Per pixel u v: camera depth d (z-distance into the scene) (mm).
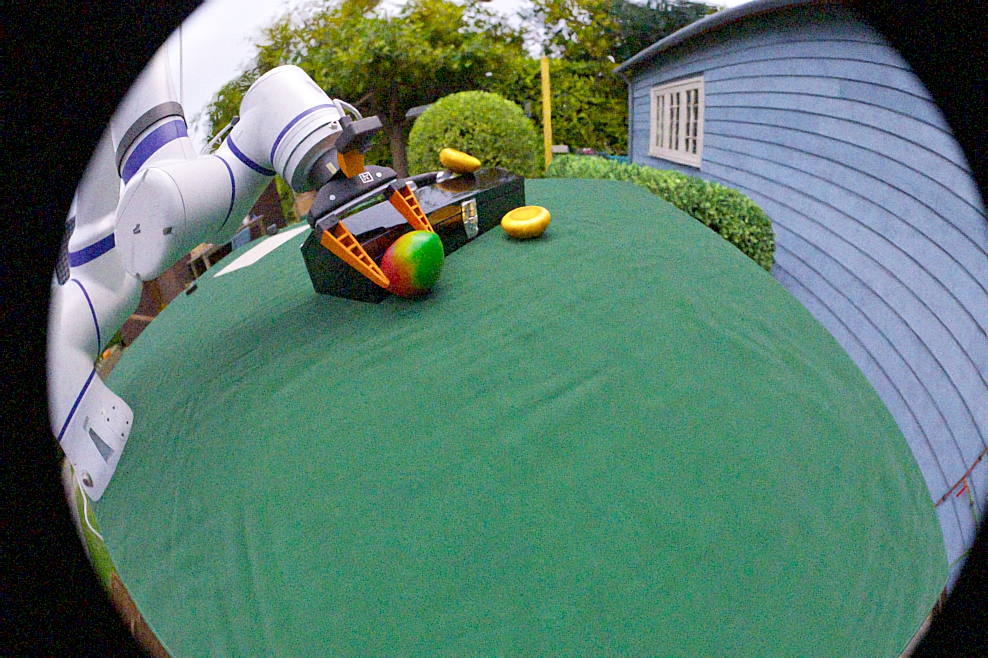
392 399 207
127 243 64
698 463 156
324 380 224
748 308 284
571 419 189
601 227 485
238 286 479
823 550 92
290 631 77
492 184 469
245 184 199
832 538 95
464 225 421
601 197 697
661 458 162
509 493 153
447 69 3332
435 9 2821
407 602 105
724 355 226
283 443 173
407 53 2385
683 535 125
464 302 304
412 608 103
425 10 2813
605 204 631
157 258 95
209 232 164
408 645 88
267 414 194
